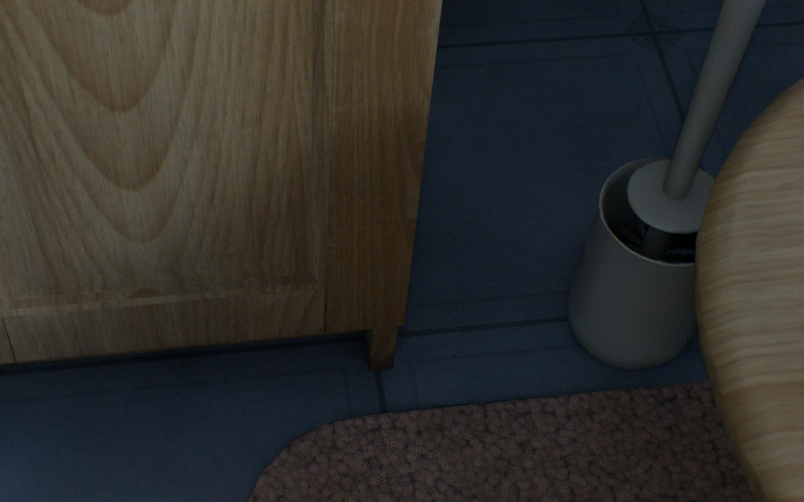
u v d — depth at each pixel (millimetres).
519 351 1028
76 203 765
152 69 687
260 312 884
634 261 923
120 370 995
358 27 684
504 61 1207
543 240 1092
